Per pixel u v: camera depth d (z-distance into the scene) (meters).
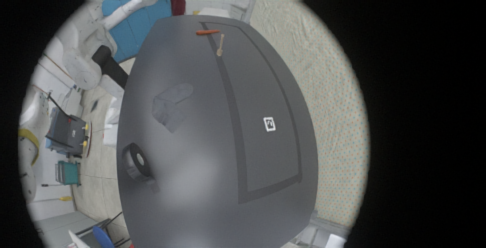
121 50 1.041
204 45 0.361
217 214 0.266
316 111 0.261
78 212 0.831
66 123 0.612
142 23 0.685
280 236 0.237
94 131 1.145
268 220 0.255
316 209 0.221
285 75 0.348
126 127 0.303
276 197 0.267
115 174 1.061
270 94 0.321
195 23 0.419
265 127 0.301
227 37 0.382
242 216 0.263
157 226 0.259
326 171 0.208
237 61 0.344
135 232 0.253
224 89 0.319
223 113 0.306
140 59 0.352
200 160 0.288
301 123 0.306
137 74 0.336
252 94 0.318
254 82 0.327
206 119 0.304
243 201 0.269
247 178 0.279
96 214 0.959
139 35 0.894
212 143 0.294
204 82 0.323
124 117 0.308
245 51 0.361
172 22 0.432
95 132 1.142
